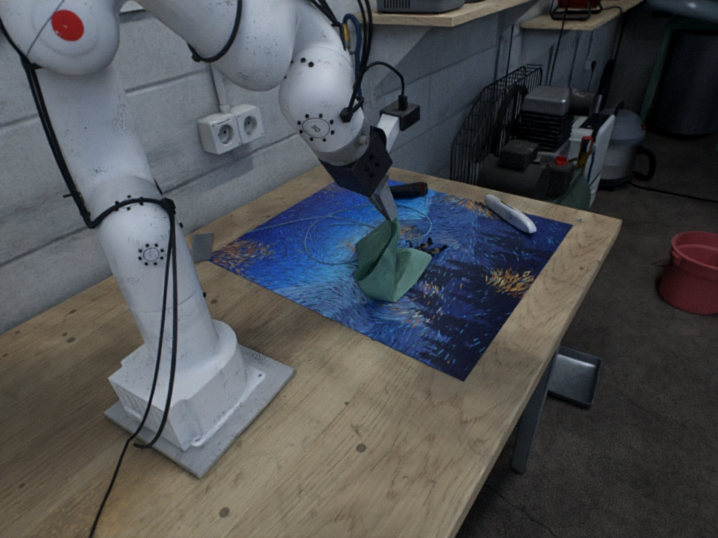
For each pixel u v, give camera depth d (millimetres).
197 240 963
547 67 2632
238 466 536
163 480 527
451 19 1060
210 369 550
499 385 610
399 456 534
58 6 329
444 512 479
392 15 1142
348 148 537
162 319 435
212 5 383
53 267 810
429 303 753
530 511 1349
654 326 1937
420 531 465
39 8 325
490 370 632
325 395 613
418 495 495
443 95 1751
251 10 402
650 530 1287
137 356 575
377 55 1311
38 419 609
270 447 554
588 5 2031
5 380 670
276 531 474
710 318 1956
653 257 2337
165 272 445
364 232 951
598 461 1462
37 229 770
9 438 587
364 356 667
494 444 540
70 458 558
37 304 807
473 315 723
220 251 924
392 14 1155
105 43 358
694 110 3395
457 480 507
